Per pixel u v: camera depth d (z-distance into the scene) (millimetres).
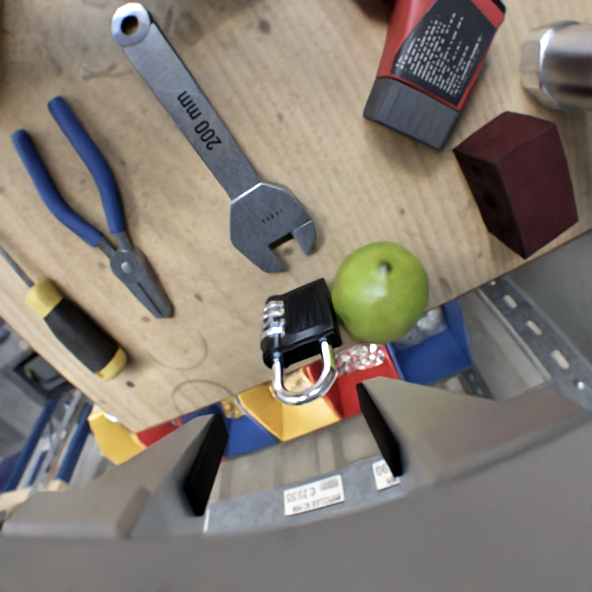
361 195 218
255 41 159
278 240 233
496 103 183
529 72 160
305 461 944
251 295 257
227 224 223
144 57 152
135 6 134
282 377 196
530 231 183
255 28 155
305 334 208
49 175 185
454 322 647
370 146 200
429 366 692
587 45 113
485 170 173
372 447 876
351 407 716
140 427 346
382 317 192
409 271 195
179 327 270
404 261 197
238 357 293
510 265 257
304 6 149
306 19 154
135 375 299
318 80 175
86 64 153
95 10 136
